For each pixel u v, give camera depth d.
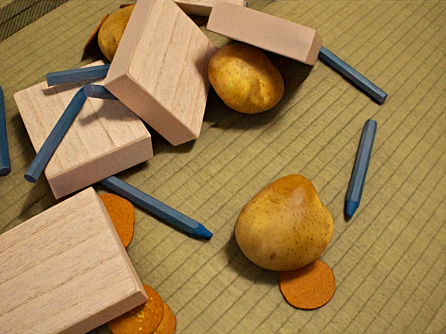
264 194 0.433
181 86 0.498
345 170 0.511
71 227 0.411
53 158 0.453
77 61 0.579
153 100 0.464
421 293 0.441
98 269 0.391
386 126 0.545
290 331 0.420
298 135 0.533
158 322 0.407
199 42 0.542
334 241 0.468
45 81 0.518
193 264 0.450
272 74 0.502
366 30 0.630
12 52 0.585
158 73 0.474
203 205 0.483
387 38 0.625
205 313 0.426
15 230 0.415
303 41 0.466
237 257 0.456
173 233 0.466
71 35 0.603
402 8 0.662
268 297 0.436
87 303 0.379
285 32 0.469
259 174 0.504
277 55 0.596
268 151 0.520
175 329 0.415
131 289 0.381
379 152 0.526
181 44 0.515
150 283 0.439
